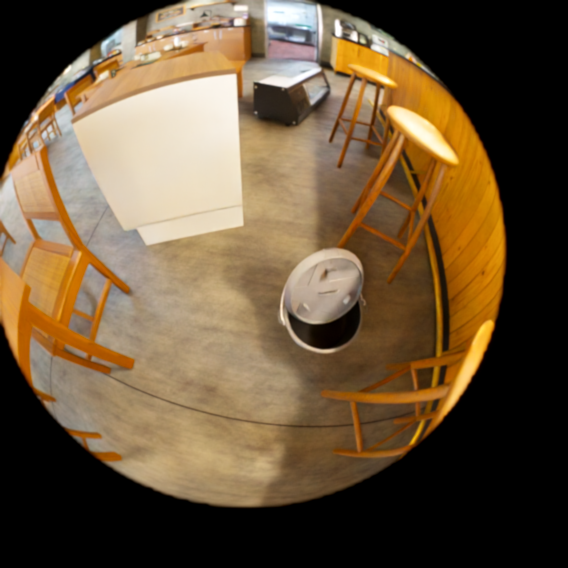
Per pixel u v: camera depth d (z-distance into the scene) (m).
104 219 1.380
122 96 0.577
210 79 0.629
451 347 0.756
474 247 0.721
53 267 0.686
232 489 0.578
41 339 0.527
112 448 0.638
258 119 1.939
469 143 0.616
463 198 0.827
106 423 0.735
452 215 0.964
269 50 4.112
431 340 0.926
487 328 0.220
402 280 1.126
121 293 1.119
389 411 0.763
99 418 0.742
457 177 0.867
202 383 0.905
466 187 0.778
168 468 0.636
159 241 1.268
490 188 0.490
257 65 3.099
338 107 2.169
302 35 5.199
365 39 2.226
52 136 2.500
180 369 0.935
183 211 1.128
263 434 0.777
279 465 0.676
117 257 1.230
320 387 0.882
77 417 0.698
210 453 0.718
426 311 1.018
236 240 1.273
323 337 0.997
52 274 0.670
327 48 2.972
